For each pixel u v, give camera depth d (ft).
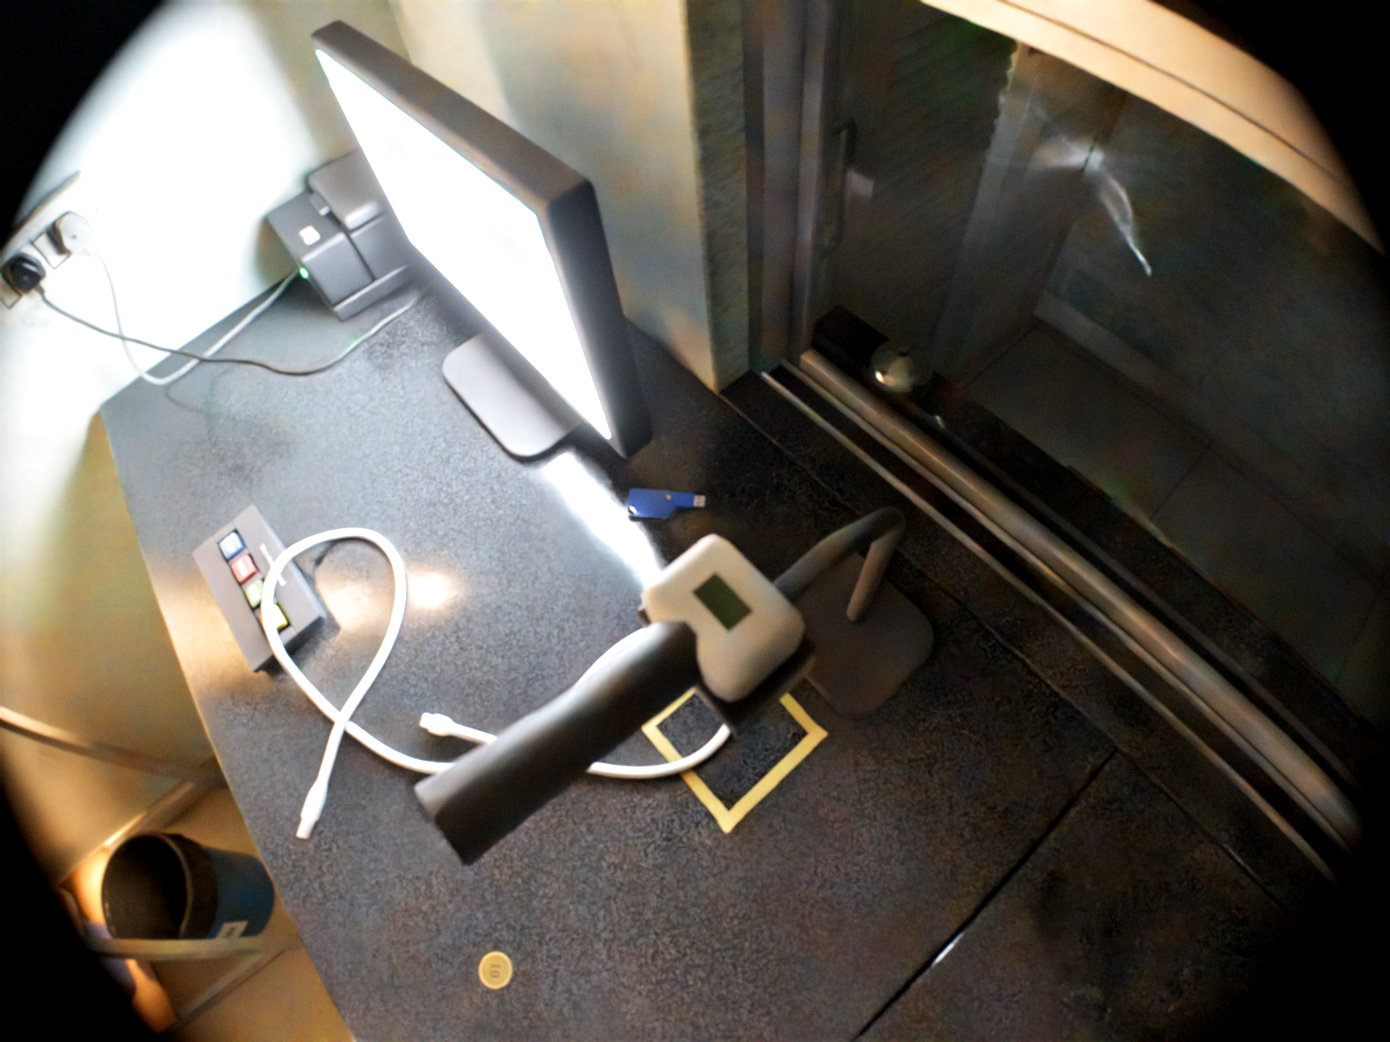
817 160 1.545
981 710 1.658
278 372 2.464
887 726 1.661
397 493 2.134
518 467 2.142
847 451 2.065
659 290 2.085
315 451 2.253
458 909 1.532
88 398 2.464
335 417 2.320
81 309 2.228
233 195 2.386
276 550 1.993
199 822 4.613
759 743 1.669
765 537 1.945
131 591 3.210
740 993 1.404
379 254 2.439
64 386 2.355
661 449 2.128
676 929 1.480
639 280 2.157
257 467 2.245
